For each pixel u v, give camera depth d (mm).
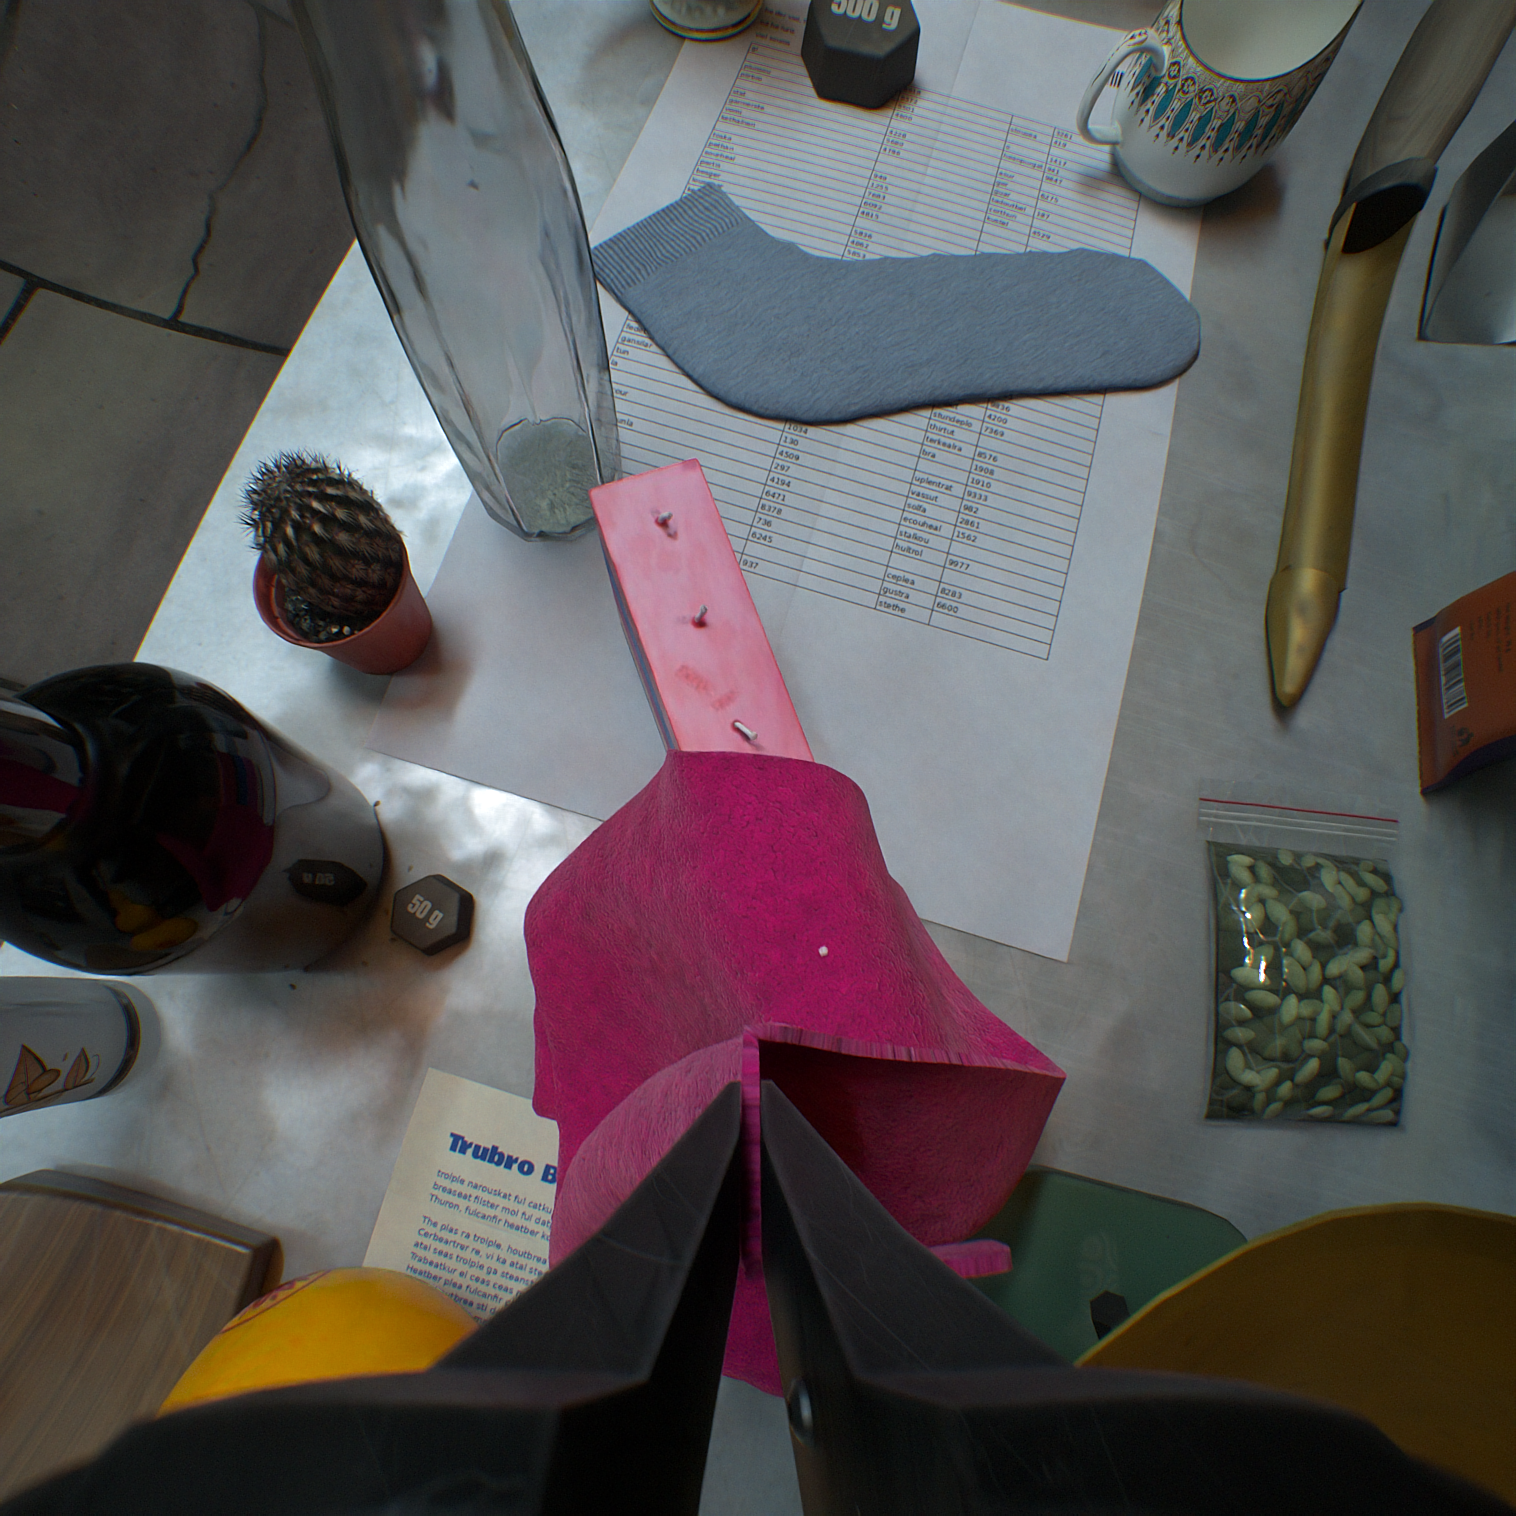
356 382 378
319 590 290
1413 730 362
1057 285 395
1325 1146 321
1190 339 393
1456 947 341
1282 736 358
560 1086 306
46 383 1317
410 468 369
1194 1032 330
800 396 375
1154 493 380
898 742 349
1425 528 386
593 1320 69
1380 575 379
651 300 383
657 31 434
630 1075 302
